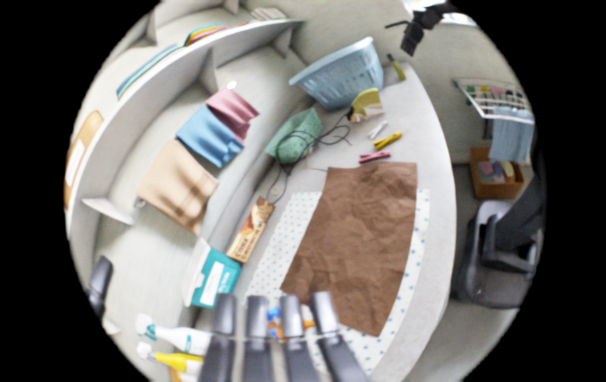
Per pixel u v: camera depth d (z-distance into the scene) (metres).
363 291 0.187
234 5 0.320
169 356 0.124
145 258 0.293
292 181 0.476
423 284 0.140
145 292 0.256
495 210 0.326
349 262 0.229
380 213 0.244
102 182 0.141
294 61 0.765
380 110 0.411
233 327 0.059
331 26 0.516
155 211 0.344
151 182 0.284
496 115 0.212
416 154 0.254
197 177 0.372
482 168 0.563
